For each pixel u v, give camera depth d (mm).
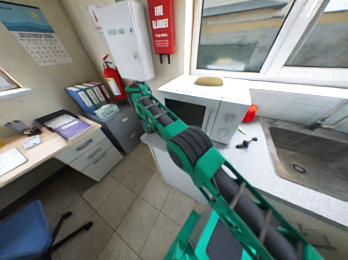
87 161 1013
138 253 813
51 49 977
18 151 760
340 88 572
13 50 815
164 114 309
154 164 1423
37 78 956
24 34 834
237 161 469
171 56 782
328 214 317
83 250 834
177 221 954
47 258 741
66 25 1020
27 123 978
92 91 1120
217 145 546
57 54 1018
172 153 234
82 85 1154
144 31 716
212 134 534
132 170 1363
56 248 786
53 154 752
